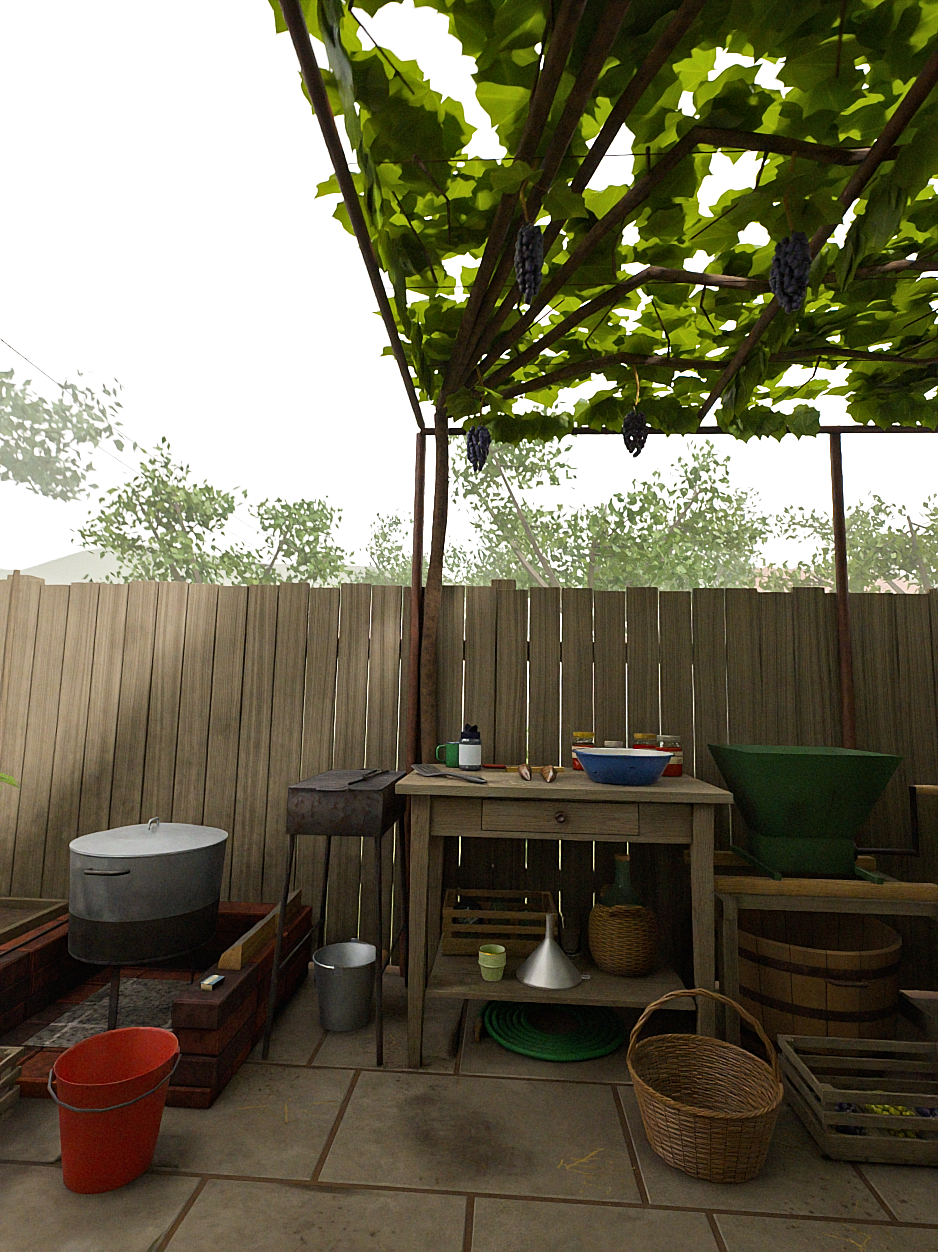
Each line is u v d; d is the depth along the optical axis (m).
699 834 1.812
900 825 2.375
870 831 2.379
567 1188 1.362
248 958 1.891
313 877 2.483
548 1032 2.004
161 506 6.404
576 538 6.435
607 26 1.078
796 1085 1.599
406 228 1.734
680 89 1.281
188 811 2.542
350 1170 1.400
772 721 2.447
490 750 2.498
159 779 2.564
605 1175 1.402
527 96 1.313
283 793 2.528
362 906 2.459
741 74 1.273
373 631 2.582
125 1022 1.914
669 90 1.272
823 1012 1.796
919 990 2.307
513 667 2.530
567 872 2.428
